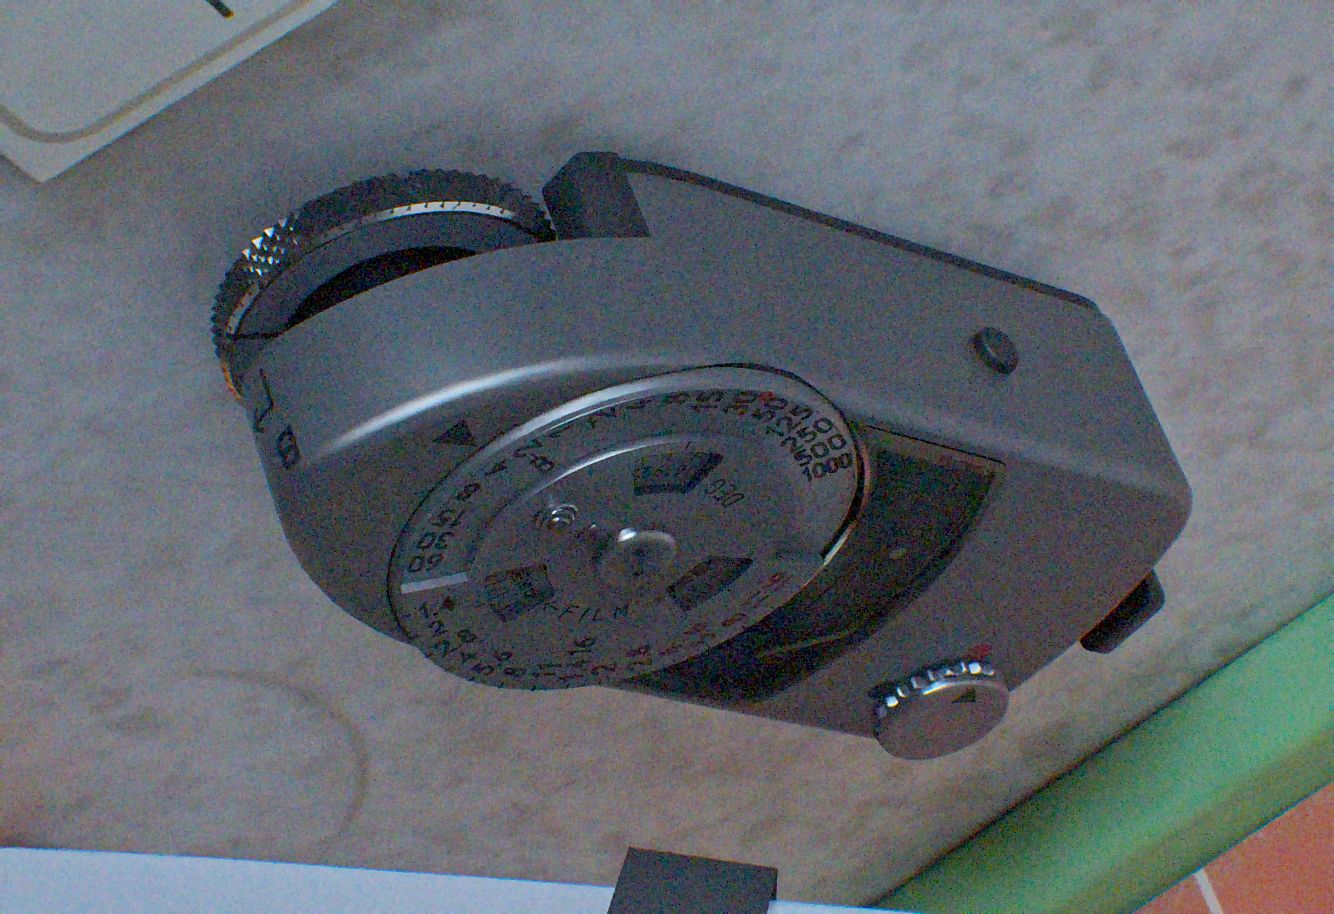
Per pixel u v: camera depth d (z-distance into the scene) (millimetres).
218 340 287
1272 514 369
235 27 267
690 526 291
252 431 283
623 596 296
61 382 296
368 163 288
